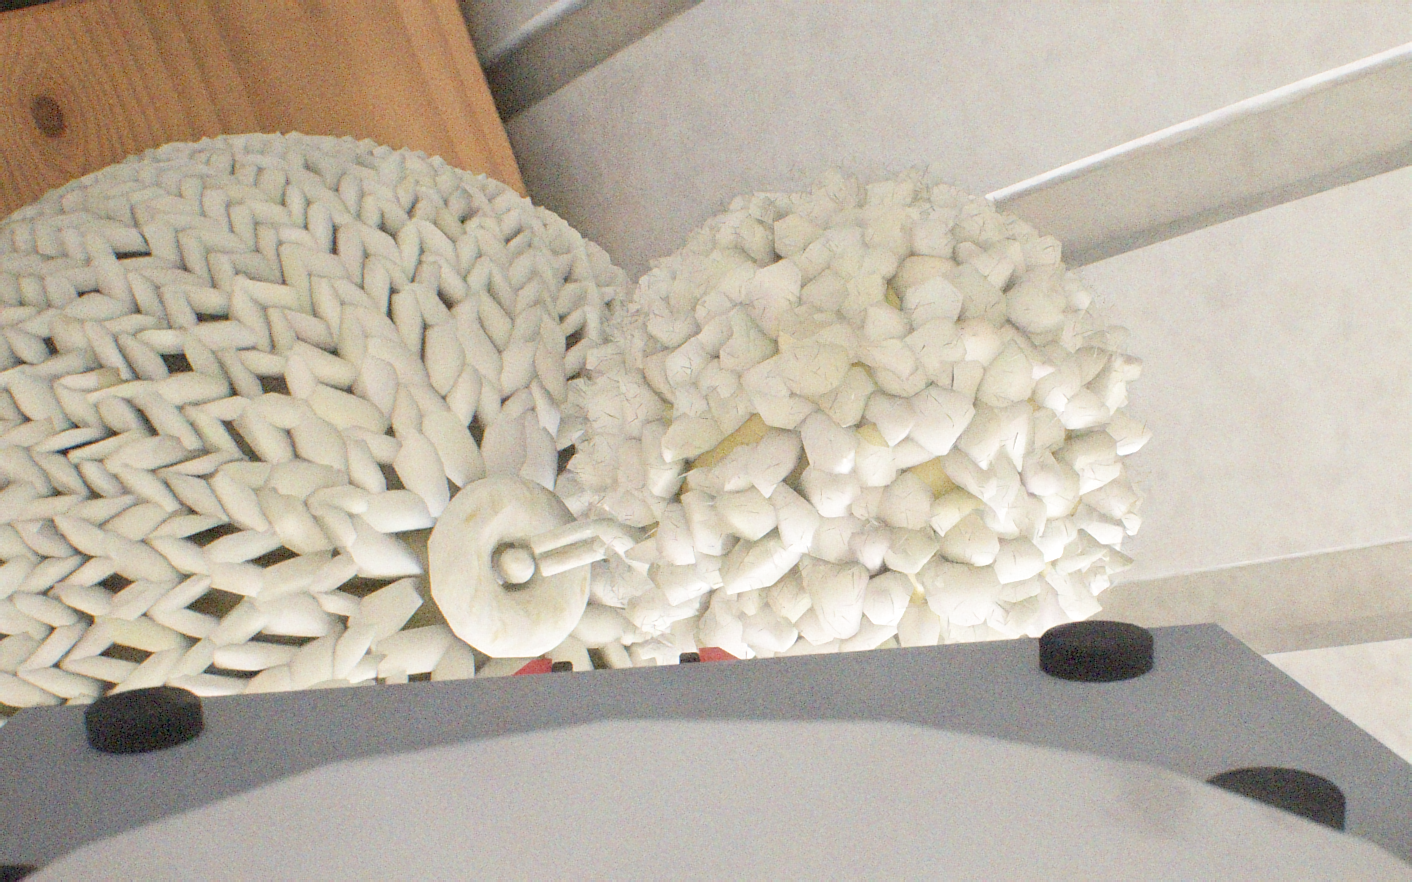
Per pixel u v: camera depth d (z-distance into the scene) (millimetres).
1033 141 332
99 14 343
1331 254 299
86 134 339
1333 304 302
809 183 375
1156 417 338
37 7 335
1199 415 331
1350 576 330
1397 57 280
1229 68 298
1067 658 87
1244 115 306
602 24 410
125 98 346
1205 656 91
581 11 414
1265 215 305
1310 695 83
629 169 412
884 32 346
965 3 330
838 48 355
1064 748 77
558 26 421
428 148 400
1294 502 324
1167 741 77
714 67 381
